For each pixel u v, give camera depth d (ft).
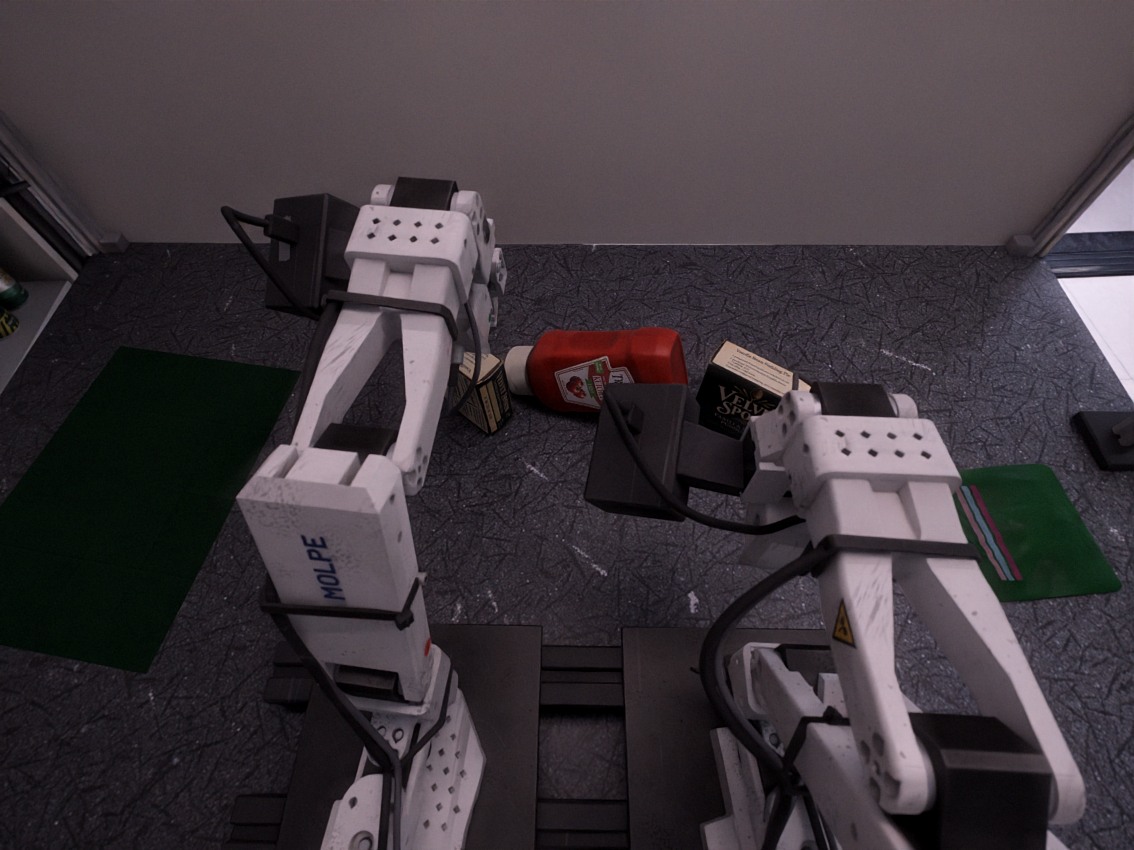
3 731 1.390
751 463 0.915
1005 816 0.509
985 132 1.871
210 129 1.906
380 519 0.653
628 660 1.321
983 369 1.943
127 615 1.533
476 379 1.127
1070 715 1.387
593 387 1.677
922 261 2.222
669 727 1.248
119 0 1.589
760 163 1.979
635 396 0.984
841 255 2.244
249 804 1.197
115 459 1.788
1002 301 2.107
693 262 2.231
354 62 1.718
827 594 0.677
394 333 0.889
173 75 1.759
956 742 0.529
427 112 1.845
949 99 1.783
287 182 2.073
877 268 2.204
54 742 1.377
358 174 2.040
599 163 1.988
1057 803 0.512
